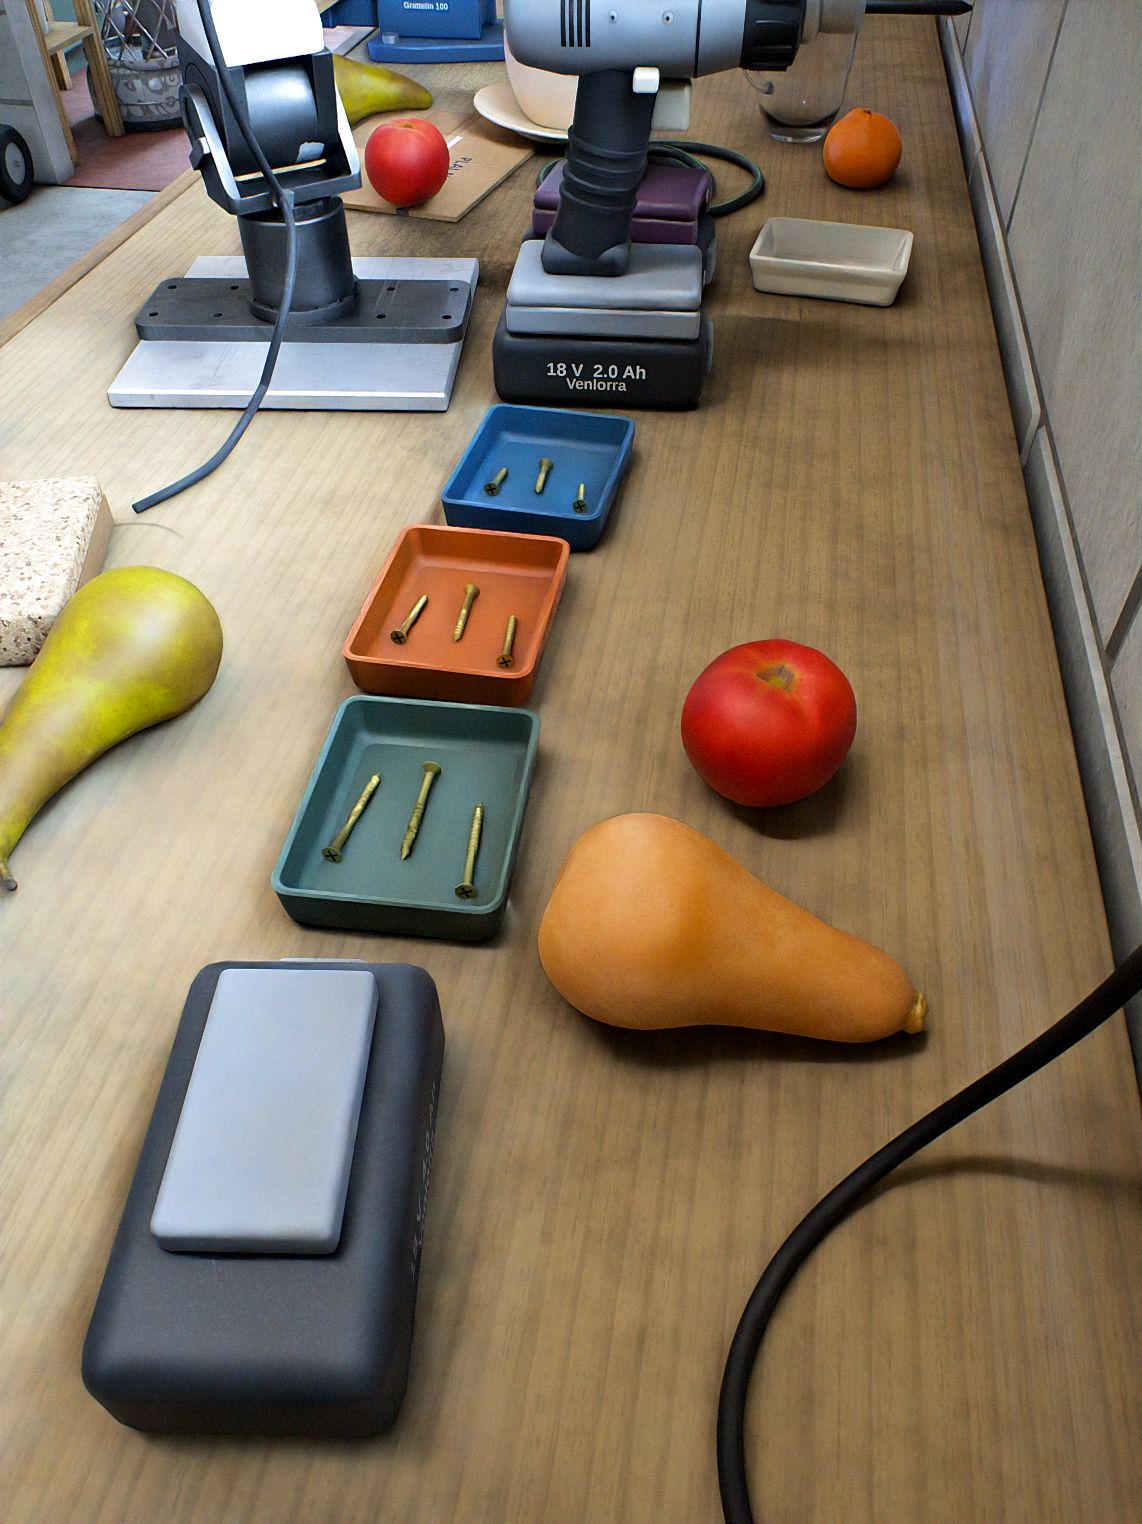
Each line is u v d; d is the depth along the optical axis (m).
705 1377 0.293
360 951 0.387
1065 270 0.591
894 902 0.401
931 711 0.470
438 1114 0.345
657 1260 0.314
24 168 3.316
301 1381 0.256
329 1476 0.277
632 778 0.444
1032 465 0.611
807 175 0.922
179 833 0.425
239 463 0.610
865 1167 0.320
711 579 0.535
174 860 0.416
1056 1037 0.274
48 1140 0.339
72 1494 0.275
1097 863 0.433
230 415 0.647
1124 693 0.425
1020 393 0.661
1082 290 0.553
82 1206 0.325
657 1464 0.279
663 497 0.585
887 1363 0.295
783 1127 0.341
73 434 0.633
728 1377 0.287
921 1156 0.335
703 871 0.331
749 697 0.393
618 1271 0.312
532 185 0.908
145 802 0.436
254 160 0.631
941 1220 0.321
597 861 0.335
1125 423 0.463
